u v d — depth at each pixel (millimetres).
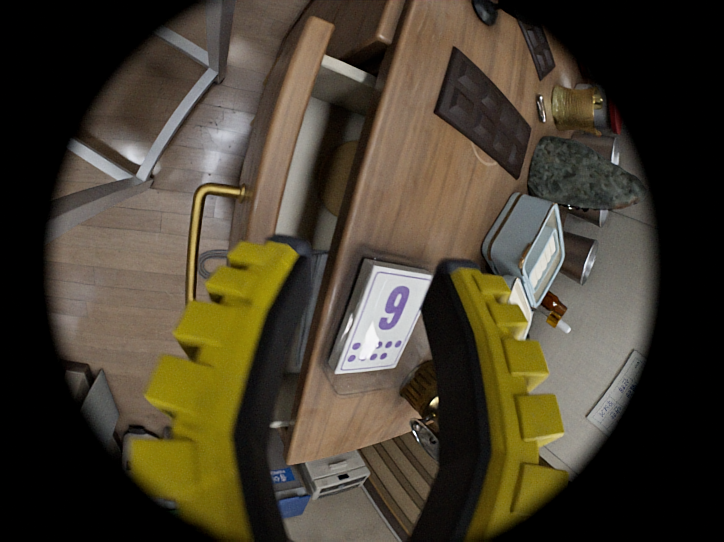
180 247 797
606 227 274
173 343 896
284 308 56
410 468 1565
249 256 62
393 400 267
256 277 57
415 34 127
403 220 179
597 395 251
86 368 686
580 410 269
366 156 150
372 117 146
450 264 69
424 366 258
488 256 230
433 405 224
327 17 234
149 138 613
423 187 176
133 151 601
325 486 1011
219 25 289
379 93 141
